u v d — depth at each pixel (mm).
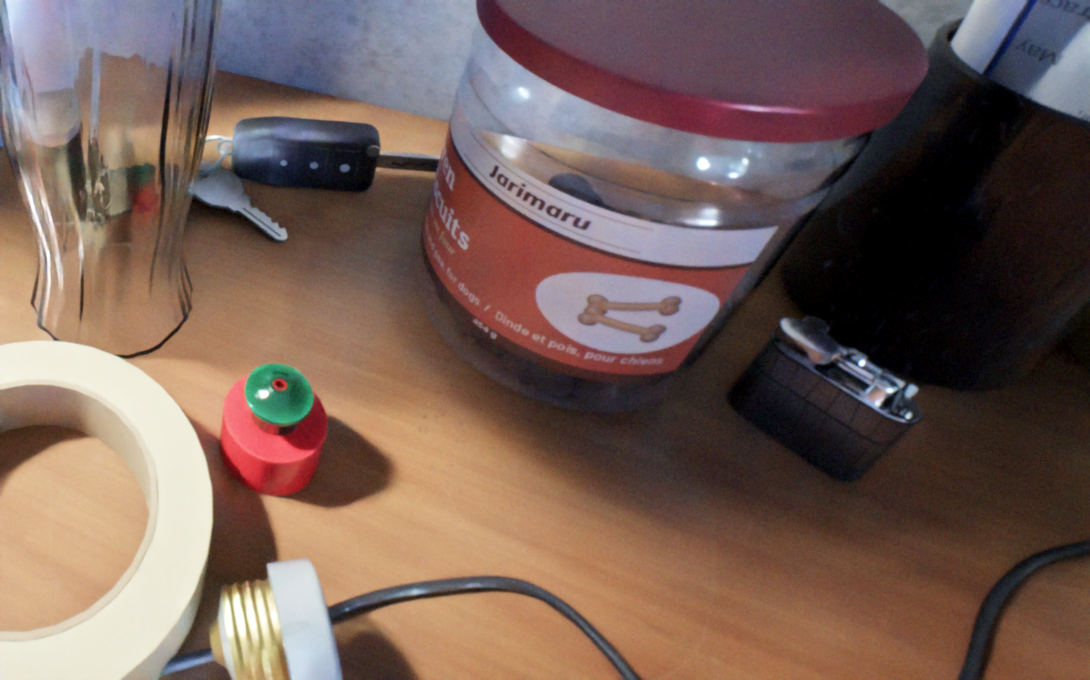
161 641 201
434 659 216
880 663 212
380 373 290
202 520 225
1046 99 250
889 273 270
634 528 242
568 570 233
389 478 258
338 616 224
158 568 215
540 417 273
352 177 361
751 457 259
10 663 198
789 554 235
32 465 266
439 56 396
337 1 404
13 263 341
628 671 210
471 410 276
